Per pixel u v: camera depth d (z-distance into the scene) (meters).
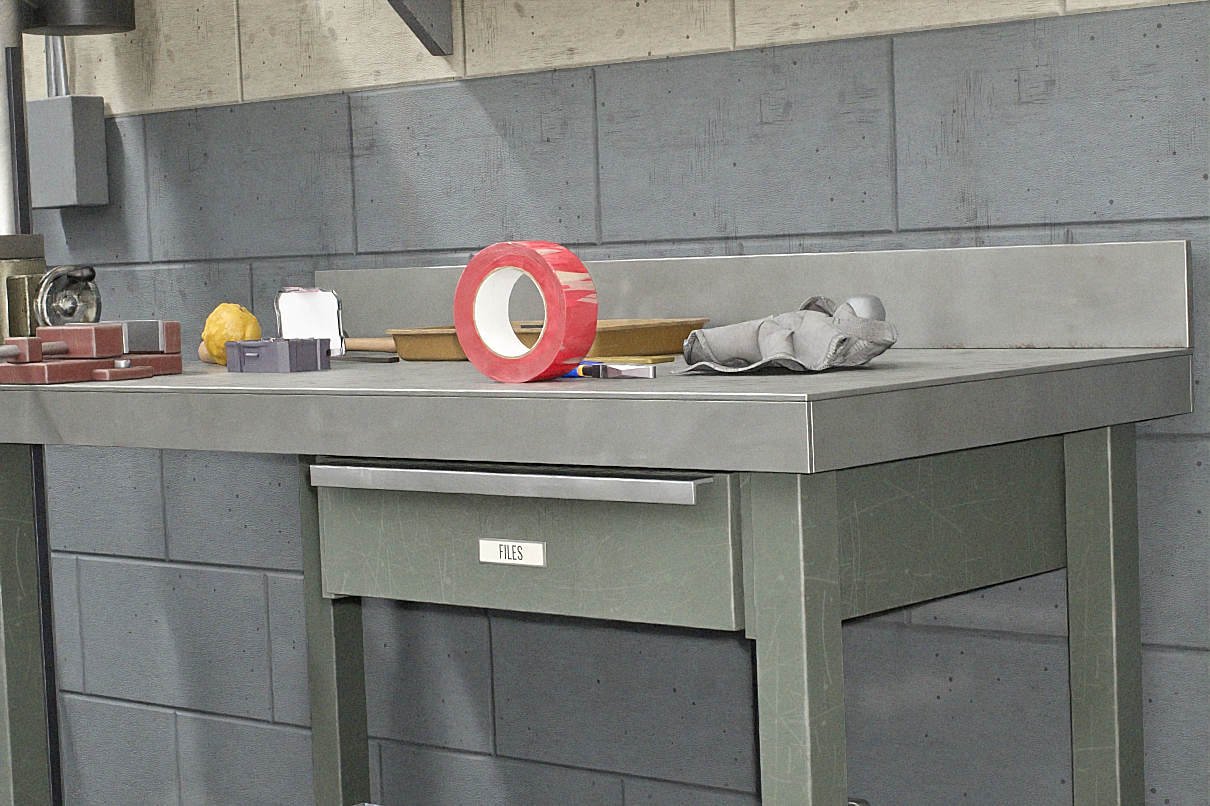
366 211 3.033
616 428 1.958
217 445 2.290
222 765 3.301
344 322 3.027
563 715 2.874
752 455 1.868
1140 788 2.290
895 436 1.917
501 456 2.045
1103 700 2.265
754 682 2.680
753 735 2.686
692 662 2.737
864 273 2.503
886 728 2.567
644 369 2.127
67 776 3.539
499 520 2.107
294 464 3.158
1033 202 2.401
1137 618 2.282
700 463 1.903
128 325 2.598
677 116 2.692
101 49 3.359
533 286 2.811
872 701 2.576
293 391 2.211
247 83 3.163
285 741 3.211
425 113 2.951
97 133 3.344
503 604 2.112
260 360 2.531
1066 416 2.108
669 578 1.984
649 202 2.728
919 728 2.539
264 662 3.227
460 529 2.140
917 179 2.489
